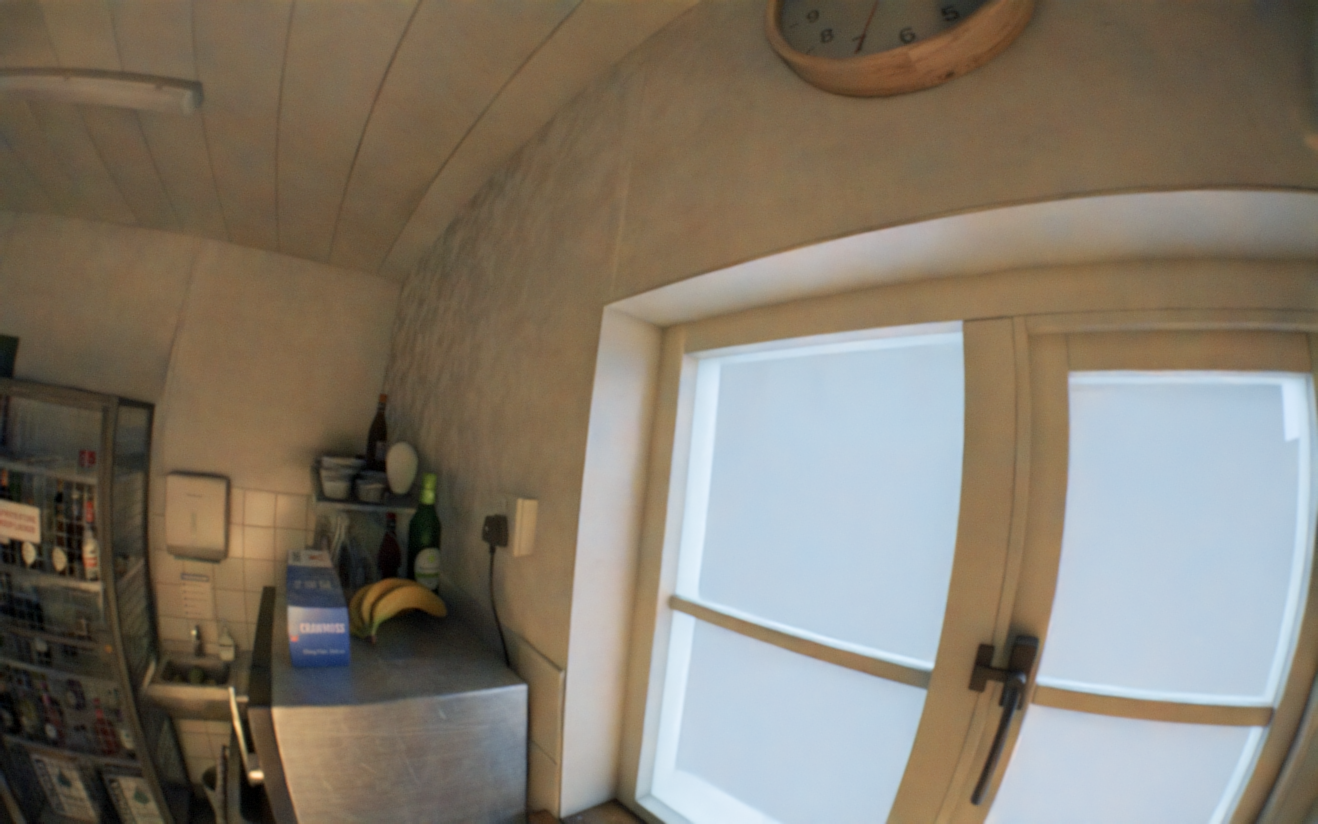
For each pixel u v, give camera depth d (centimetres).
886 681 41.0
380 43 59.9
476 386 93.5
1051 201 22.6
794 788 45.6
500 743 55.7
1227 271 16.8
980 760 30.6
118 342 105.1
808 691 47.4
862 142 34.6
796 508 52.6
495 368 86.7
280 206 117.3
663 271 52.9
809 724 46.3
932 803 31.1
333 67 63.1
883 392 46.2
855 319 45.9
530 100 82.9
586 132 74.7
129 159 64.3
